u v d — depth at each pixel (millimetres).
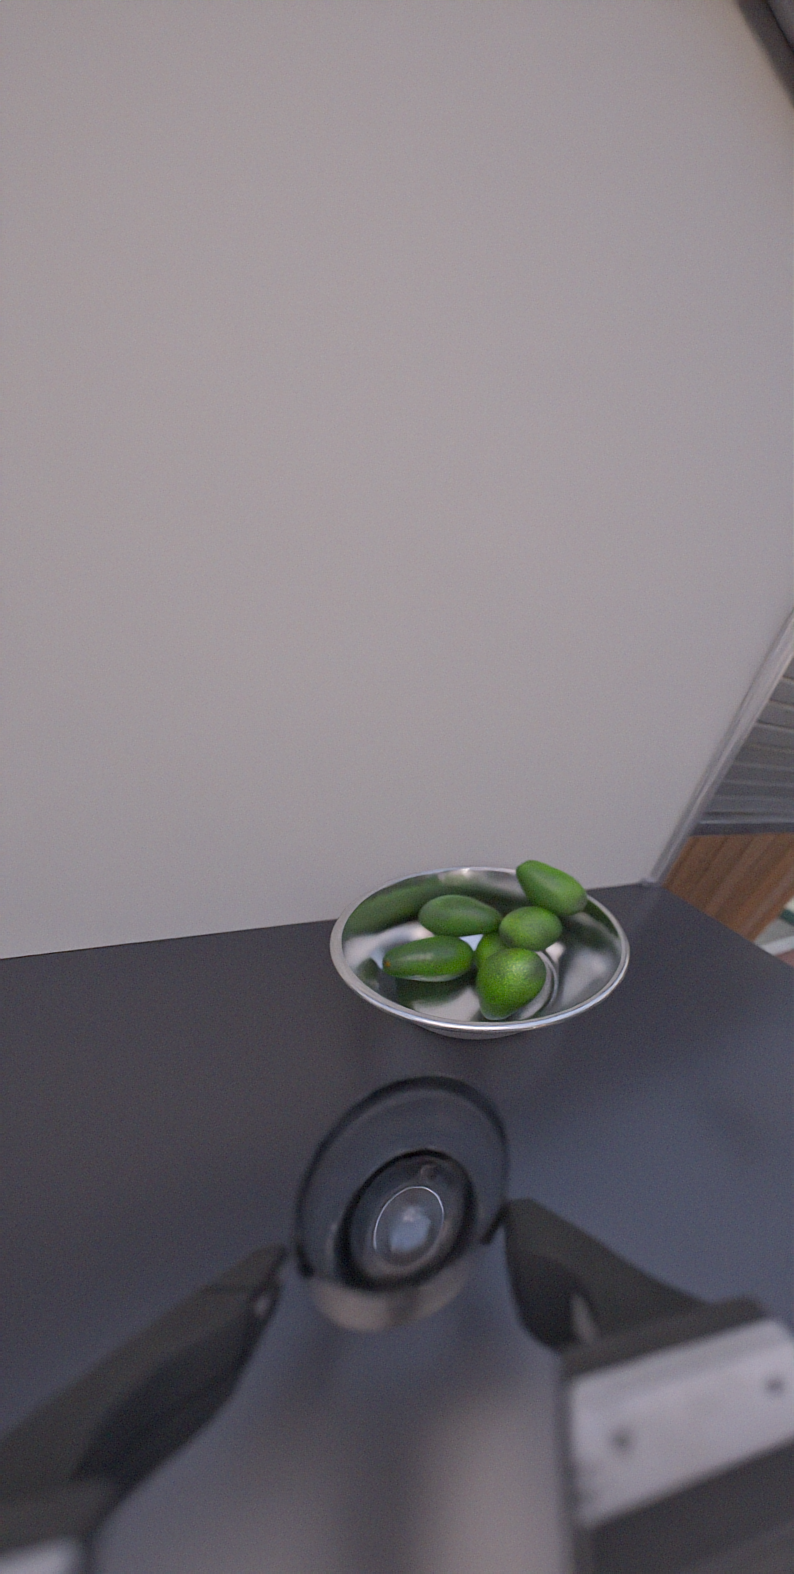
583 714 378
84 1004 273
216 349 171
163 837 291
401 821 370
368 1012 303
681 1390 58
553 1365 152
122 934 327
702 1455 56
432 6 144
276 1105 228
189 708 248
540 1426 139
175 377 171
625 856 572
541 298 200
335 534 224
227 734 266
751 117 191
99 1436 61
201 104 139
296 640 248
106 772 252
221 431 185
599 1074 281
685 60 173
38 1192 178
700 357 241
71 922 304
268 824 318
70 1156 192
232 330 170
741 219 211
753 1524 50
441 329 193
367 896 322
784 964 465
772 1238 203
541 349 211
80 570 195
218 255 158
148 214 147
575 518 269
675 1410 57
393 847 386
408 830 380
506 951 299
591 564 293
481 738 349
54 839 264
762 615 390
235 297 165
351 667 271
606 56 165
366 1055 268
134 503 188
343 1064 259
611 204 190
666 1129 250
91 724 234
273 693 262
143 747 251
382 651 272
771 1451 57
